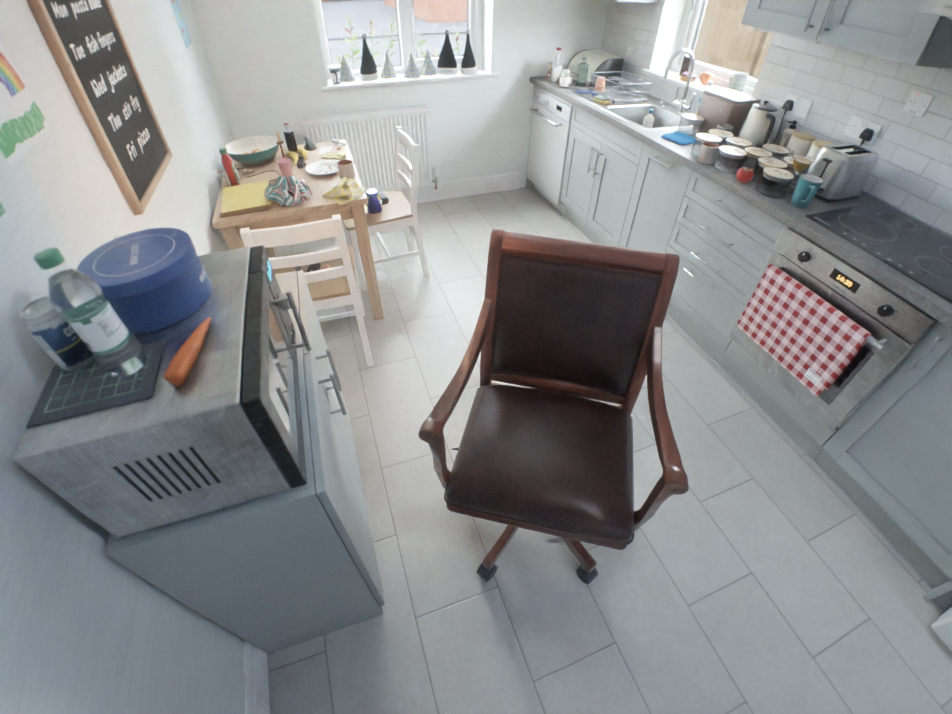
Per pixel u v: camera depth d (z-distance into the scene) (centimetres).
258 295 80.1
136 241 74.2
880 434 147.9
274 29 249.3
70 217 85.2
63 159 85.9
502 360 143.0
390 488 173.1
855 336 139.7
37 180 76.2
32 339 67.7
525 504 118.0
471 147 344.8
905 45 129.0
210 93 236.7
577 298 124.9
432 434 112.0
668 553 155.3
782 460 184.1
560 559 153.8
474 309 257.2
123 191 110.3
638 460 184.0
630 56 296.4
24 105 75.0
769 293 168.5
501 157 359.6
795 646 132.3
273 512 79.7
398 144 252.4
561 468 123.0
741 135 206.3
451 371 220.5
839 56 174.7
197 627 97.4
